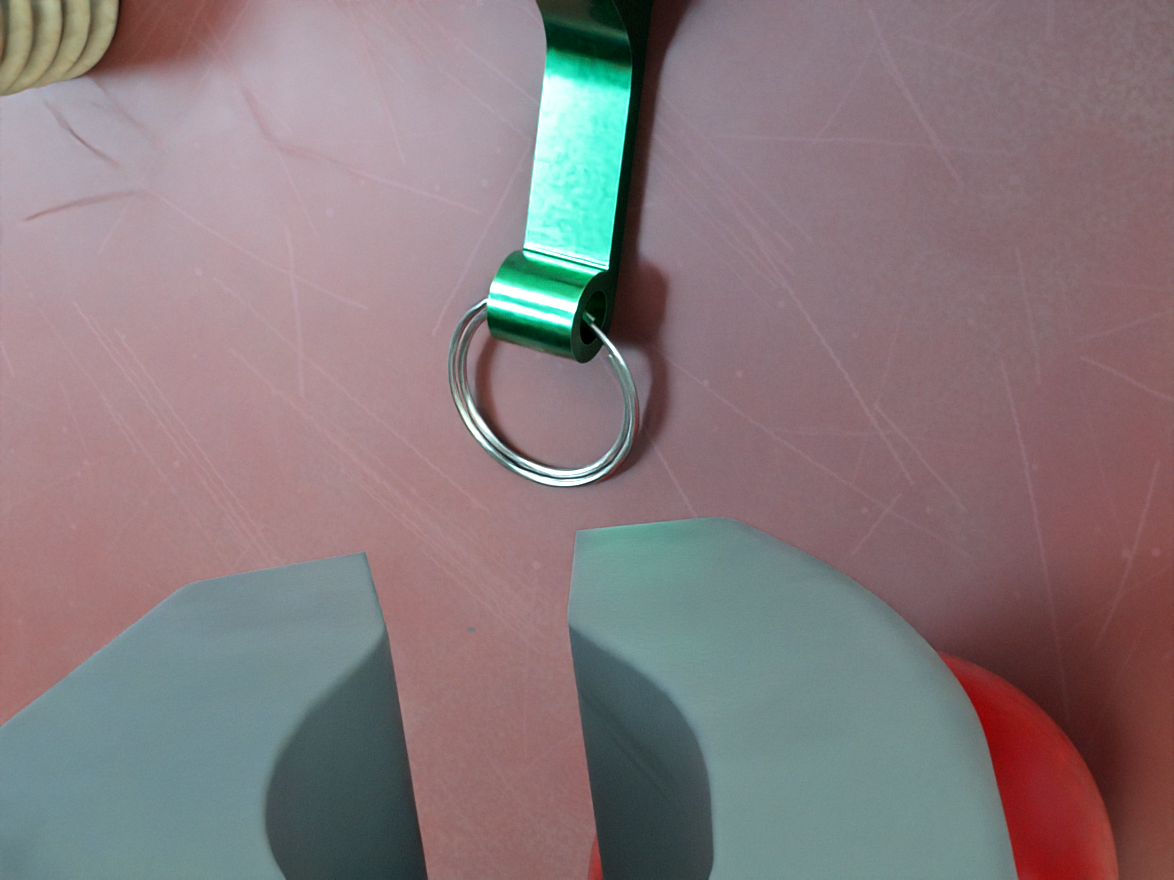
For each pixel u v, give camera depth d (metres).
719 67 0.367
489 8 0.378
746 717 0.219
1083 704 0.366
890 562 0.373
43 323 0.417
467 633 0.400
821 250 0.367
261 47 0.392
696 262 0.374
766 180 0.368
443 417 0.394
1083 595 0.363
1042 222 0.355
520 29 0.377
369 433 0.399
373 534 0.402
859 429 0.370
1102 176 0.351
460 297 0.389
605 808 0.246
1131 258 0.351
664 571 0.251
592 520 0.388
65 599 0.426
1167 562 0.358
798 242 0.368
